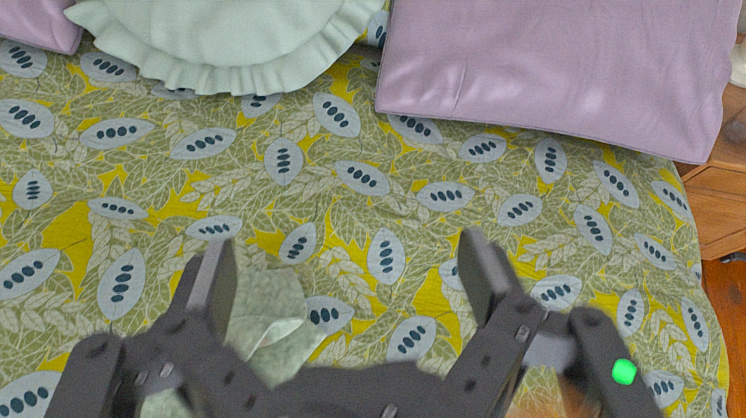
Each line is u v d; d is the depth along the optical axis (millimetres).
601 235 654
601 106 617
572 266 616
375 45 793
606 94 608
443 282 586
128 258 535
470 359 115
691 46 620
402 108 640
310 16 619
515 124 675
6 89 611
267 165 611
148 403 481
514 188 669
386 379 117
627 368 119
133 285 523
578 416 128
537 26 583
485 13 595
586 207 677
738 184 997
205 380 108
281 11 600
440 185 641
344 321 545
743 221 1152
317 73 650
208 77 618
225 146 617
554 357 139
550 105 616
